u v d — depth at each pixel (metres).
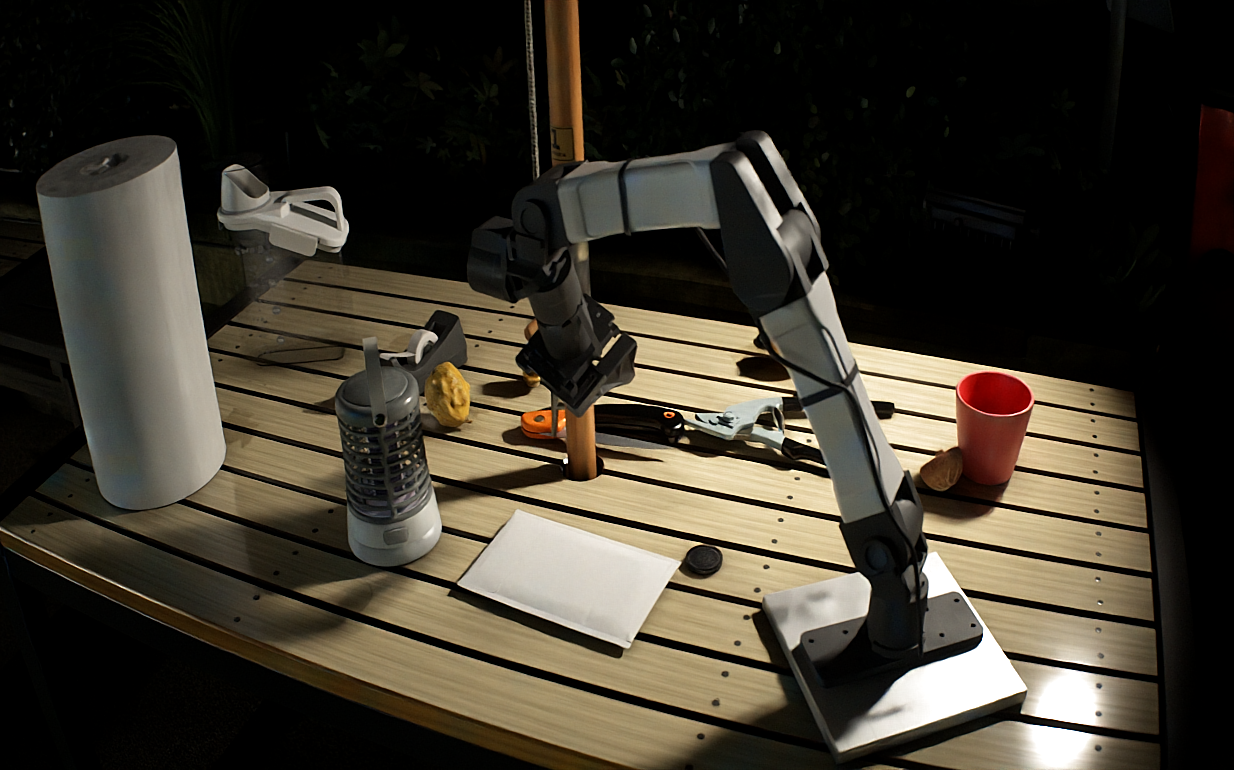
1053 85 5.777
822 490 1.354
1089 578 1.174
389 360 1.528
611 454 1.442
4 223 2.353
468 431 1.502
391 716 1.115
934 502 1.319
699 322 1.739
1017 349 1.898
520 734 1.044
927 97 2.025
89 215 1.199
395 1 8.122
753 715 1.051
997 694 1.021
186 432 1.365
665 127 2.082
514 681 1.105
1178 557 1.185
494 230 1.148
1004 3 6.534
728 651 1.128
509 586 1.211
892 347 2.022
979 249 2.205
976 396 1.380
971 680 1.041
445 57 2.845
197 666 1.237
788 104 2.015
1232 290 2.622
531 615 1.189
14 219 2.881
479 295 1.853
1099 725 0.987
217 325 1.809
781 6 1.929
